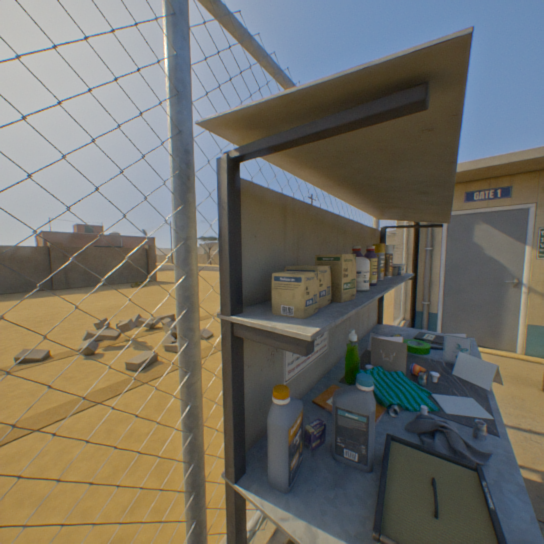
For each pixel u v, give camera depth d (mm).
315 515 473
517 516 469
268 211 650
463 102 315
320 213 914
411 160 540
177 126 539
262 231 633
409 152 497
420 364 1119
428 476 513
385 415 767
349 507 488
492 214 3256
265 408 682
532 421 1899
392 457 561
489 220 3279
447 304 3646
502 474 559
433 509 449
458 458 598
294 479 536
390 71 276
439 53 243
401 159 541
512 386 2405
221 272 511
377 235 1674
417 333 1570
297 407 546
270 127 459
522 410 2034
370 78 291
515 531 443
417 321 3893
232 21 659
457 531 412
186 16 536
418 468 533
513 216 3131
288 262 745
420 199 930
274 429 511
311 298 499
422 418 717
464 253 3474
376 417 744
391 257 1379
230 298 500
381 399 814
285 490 513
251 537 835
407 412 781
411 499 469
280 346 429
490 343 3367
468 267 3457
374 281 986
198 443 618
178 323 585
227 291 503
